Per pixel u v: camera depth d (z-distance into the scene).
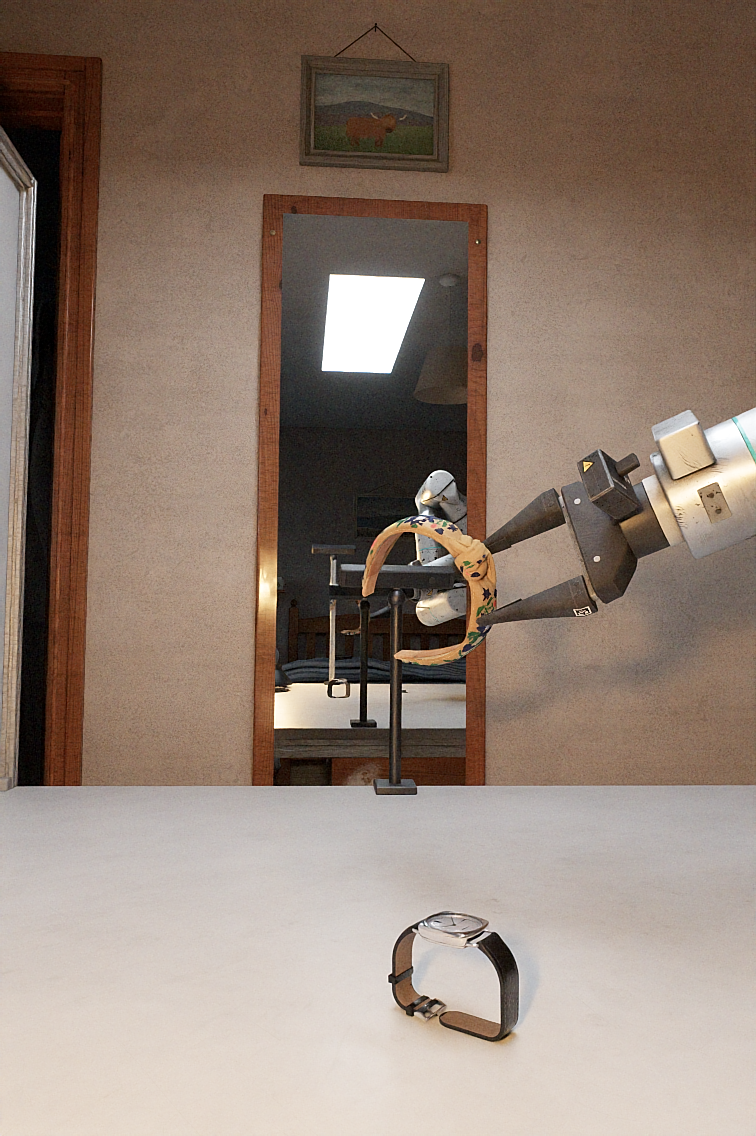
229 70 1.734
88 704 1.646
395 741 1.267
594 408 1.754
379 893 0.795
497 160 1.767
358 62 1.735
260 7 1.746
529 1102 0.452
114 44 1.719
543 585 1.726
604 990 0.591
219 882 0.823
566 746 1.712
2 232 1.239
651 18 1.809
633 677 1.730
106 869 0.861
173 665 1.662
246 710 1.668
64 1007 0.556
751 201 1.804
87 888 0.800
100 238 1.696
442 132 1.743
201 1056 0.496
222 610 1.675
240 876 0.842
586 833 1.029
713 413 1.773
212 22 1.737
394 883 0.825
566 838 1.004
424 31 1.770
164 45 1.726
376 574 0.888
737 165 1.806
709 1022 0.545
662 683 1.734
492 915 0.739
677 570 1.749
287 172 1.732
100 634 1.655
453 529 0.801
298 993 0.581
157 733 1.653
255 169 1.727
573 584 0.735
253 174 1.726
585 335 1.761
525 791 1.279
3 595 1.263
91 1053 0.498
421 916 0.734
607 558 0.725
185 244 1.708
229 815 1.102
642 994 0.585
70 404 1.661
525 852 0.941
